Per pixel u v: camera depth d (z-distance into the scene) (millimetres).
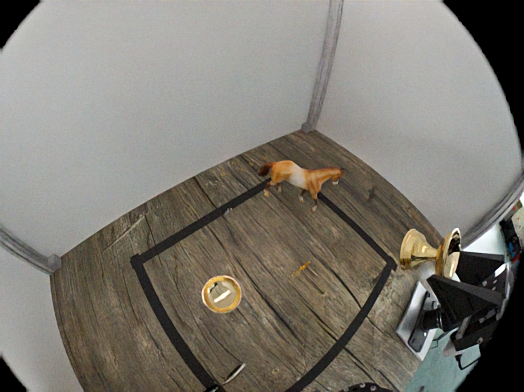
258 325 302
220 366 245
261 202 495
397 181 534
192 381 218
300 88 566
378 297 314
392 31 225
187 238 423
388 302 301
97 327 256
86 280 324
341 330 280
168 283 351
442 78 185
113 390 161
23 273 189
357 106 533
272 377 229
